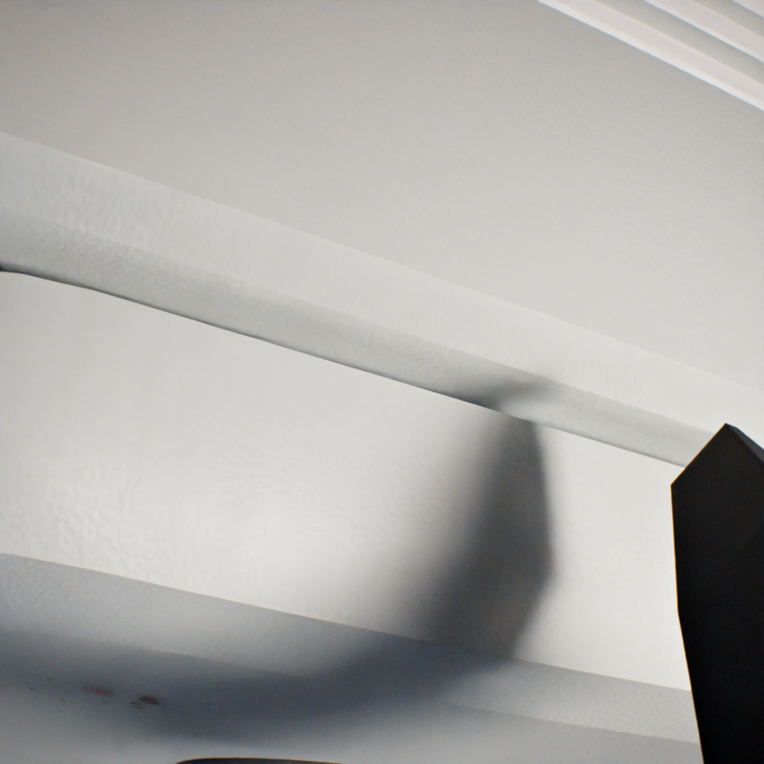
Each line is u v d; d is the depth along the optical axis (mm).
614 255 144
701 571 113
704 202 156
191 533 119
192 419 120
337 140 131
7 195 114
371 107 134
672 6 173
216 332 125
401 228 130
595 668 139
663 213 151
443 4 146
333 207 127
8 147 113
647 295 144
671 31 166
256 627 127
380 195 131
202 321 133
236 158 123
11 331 116
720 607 109
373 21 139
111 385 118
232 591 122
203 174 121
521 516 135
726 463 115
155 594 121
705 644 109
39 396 114
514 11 152
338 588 125
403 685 142
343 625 127
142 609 124
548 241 140
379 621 128
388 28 140
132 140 118
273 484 122
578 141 148
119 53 121
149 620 126
